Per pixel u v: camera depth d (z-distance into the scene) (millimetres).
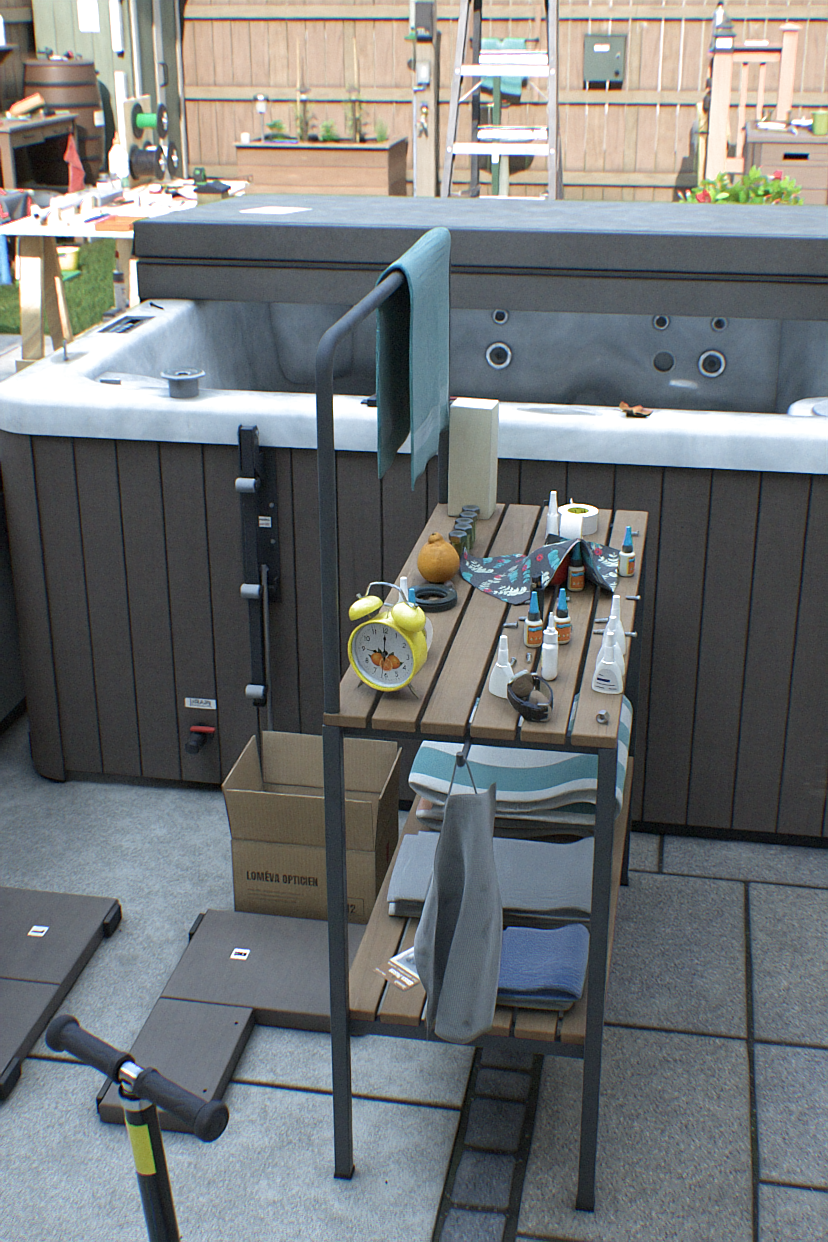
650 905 3096
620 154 11865
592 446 3025
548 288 3988
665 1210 2329
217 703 3423
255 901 3031
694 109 11644
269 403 3150
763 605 3101
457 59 5914
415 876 2543
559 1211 2328
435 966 2169
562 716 2079
